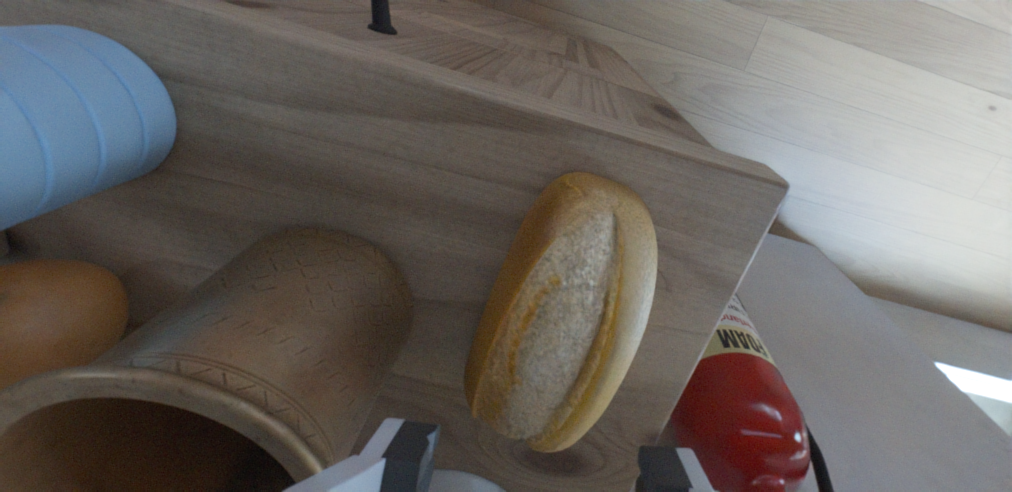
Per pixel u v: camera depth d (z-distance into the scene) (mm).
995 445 662
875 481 528
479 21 574
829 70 1075
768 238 1190
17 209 132
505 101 183
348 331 159
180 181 190
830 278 1064
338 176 191
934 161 1167
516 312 166
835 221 1223
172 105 176
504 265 188
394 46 255
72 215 195
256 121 182
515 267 170
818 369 704
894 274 1290
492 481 261
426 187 194
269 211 196
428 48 281
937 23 1043
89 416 142
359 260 185
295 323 146
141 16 167
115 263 204
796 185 1181
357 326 164
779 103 1101
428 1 620
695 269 213
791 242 1216
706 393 409
